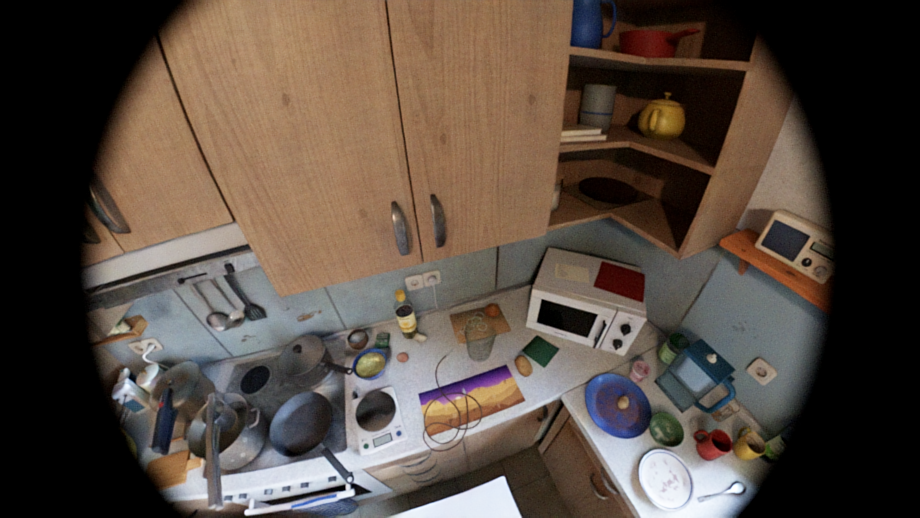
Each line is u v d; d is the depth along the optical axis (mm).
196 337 944
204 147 389
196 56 310
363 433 814
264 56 352
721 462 619
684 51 677
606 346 1012
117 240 396
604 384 912
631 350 1029
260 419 793
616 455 712
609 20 763
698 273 857
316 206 528
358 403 905
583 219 837
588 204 926
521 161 624
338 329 1182
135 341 834
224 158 413
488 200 658
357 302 1129
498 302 1329
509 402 903
